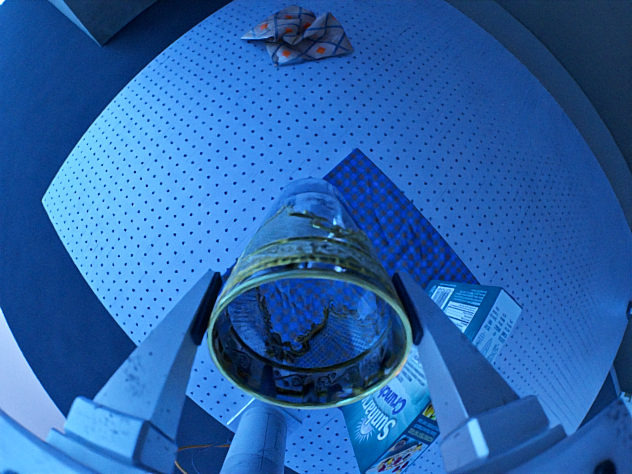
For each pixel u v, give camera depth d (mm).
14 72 1306
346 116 493
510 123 515
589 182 519
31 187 1206
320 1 529
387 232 472
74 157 463
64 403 1068
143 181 464
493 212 488
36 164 1224
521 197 495
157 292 445
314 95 495
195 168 471
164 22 1368
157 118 479
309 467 420
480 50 539
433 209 481
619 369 1157
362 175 481
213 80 492
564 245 491
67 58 1324
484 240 480
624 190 627
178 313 76
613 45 295
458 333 70
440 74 517
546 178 506
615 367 1214
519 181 499
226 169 473
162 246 454
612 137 559
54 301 1147
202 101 486
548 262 484
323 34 495
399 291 94
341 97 497
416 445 245
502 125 513
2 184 1190
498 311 265
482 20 704
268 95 491
